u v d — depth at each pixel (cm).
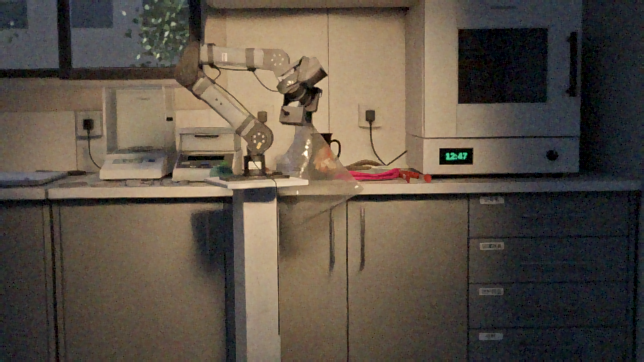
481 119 257.4
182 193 245.6
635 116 258.1
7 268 250.5
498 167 259.9
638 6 254.7
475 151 259.3
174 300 252.6
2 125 304.3
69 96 303.1
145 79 329.2
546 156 259.4
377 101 306.6
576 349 257.0
